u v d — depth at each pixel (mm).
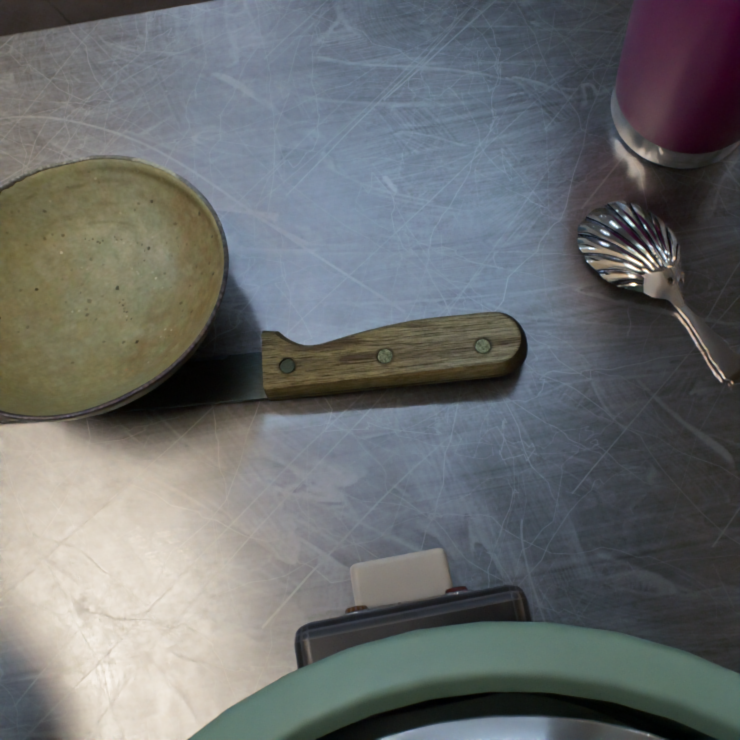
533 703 361
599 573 433
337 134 507
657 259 466
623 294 475
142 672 423
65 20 1527
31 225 459
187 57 524
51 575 437
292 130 509
